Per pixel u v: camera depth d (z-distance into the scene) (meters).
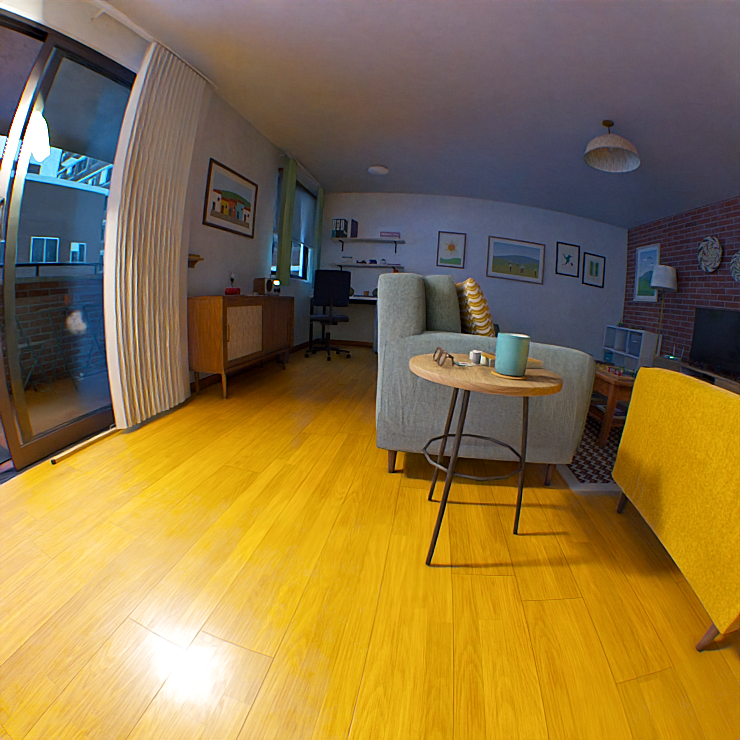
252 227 2.762
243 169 2.400
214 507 1.022
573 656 0.506
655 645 0.457
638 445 0.901
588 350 4.557
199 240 2.079
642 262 3.645
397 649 0.581
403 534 0.994
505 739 0.345
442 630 0.633
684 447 0.646
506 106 1.848
